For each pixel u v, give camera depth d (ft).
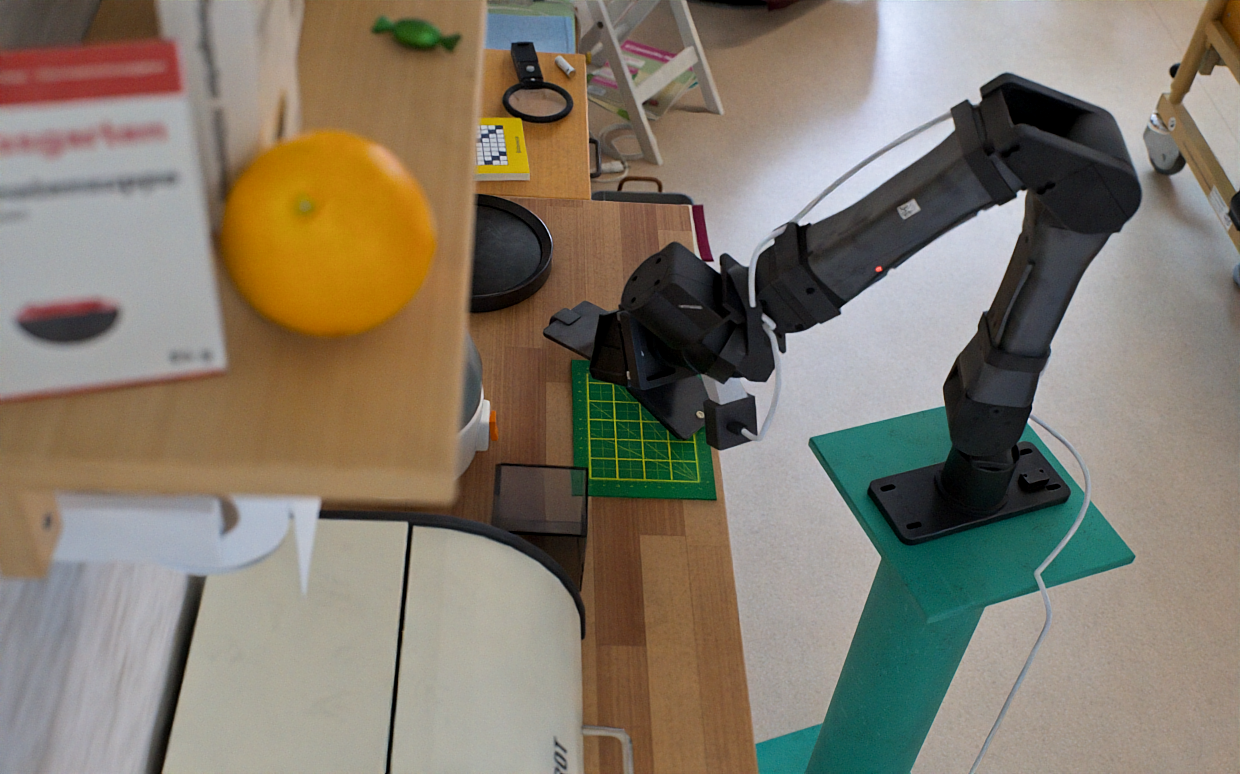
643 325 4.115
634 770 3.491
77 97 1.416
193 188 1.522
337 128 2.128
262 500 2.222
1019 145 3.253
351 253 1.652
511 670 3.203
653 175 10.208
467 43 2.343
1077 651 7.396
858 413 8.572
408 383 1.740
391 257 1.681
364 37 2.326
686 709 3.635
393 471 1.634
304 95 2.185
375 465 1.635
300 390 1.714
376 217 1.663
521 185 6.781
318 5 2.388
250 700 2.983
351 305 1.686
